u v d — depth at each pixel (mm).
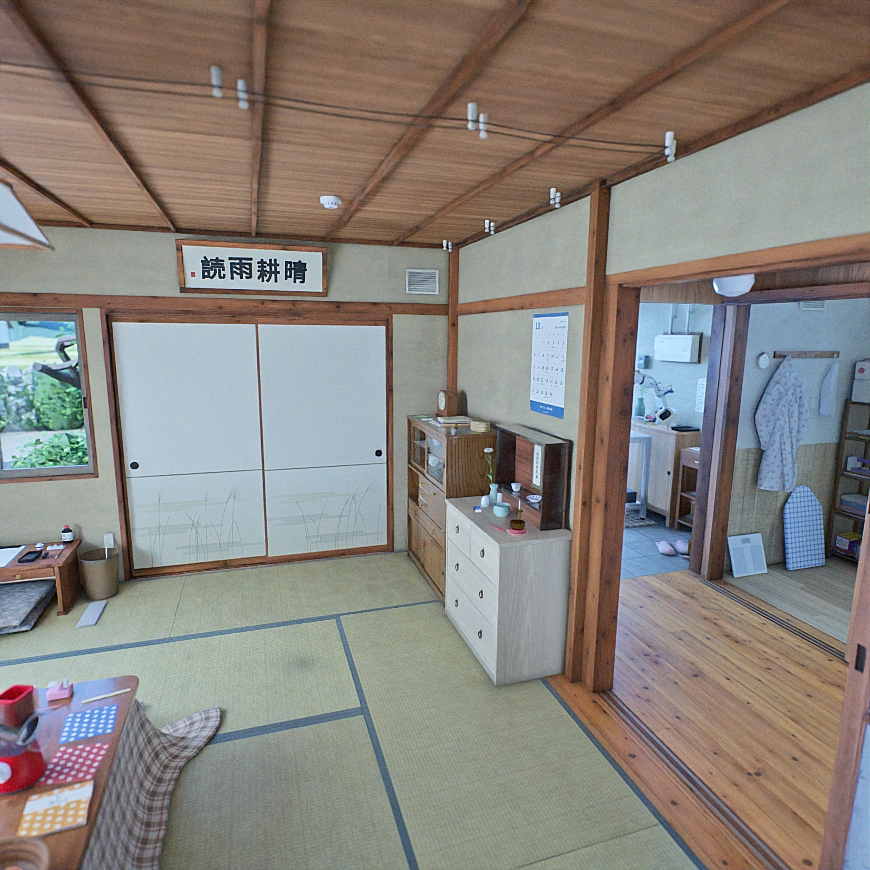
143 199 2796
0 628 3119
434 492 3593
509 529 2717
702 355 5022
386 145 1964
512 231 3259
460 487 3390
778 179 1625
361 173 2308
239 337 3845
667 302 3551
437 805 2027
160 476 3841
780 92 1510
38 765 1625
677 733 2407
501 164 2169
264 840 1880
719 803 2047
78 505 3661
